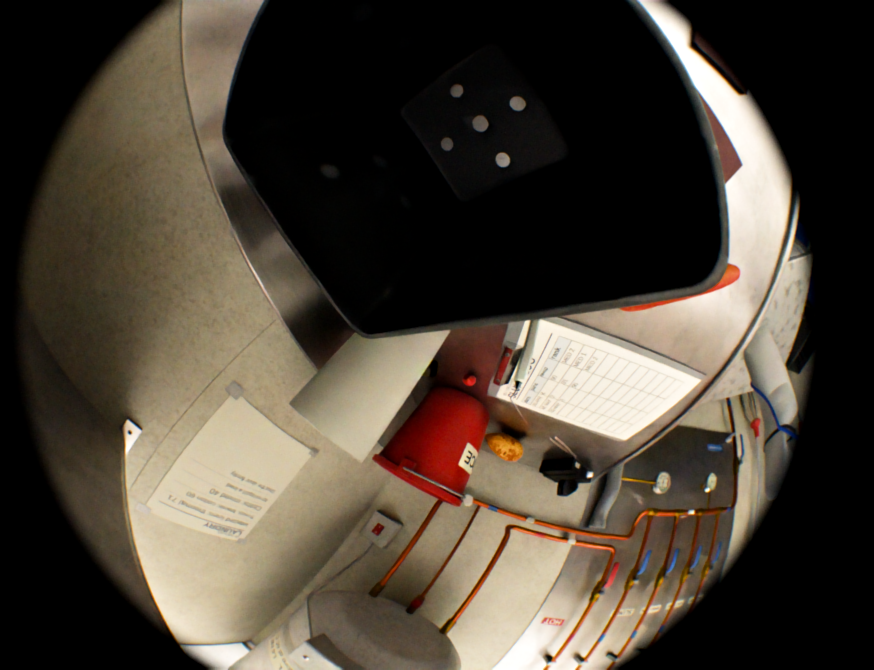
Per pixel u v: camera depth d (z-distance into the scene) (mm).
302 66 74
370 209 163
